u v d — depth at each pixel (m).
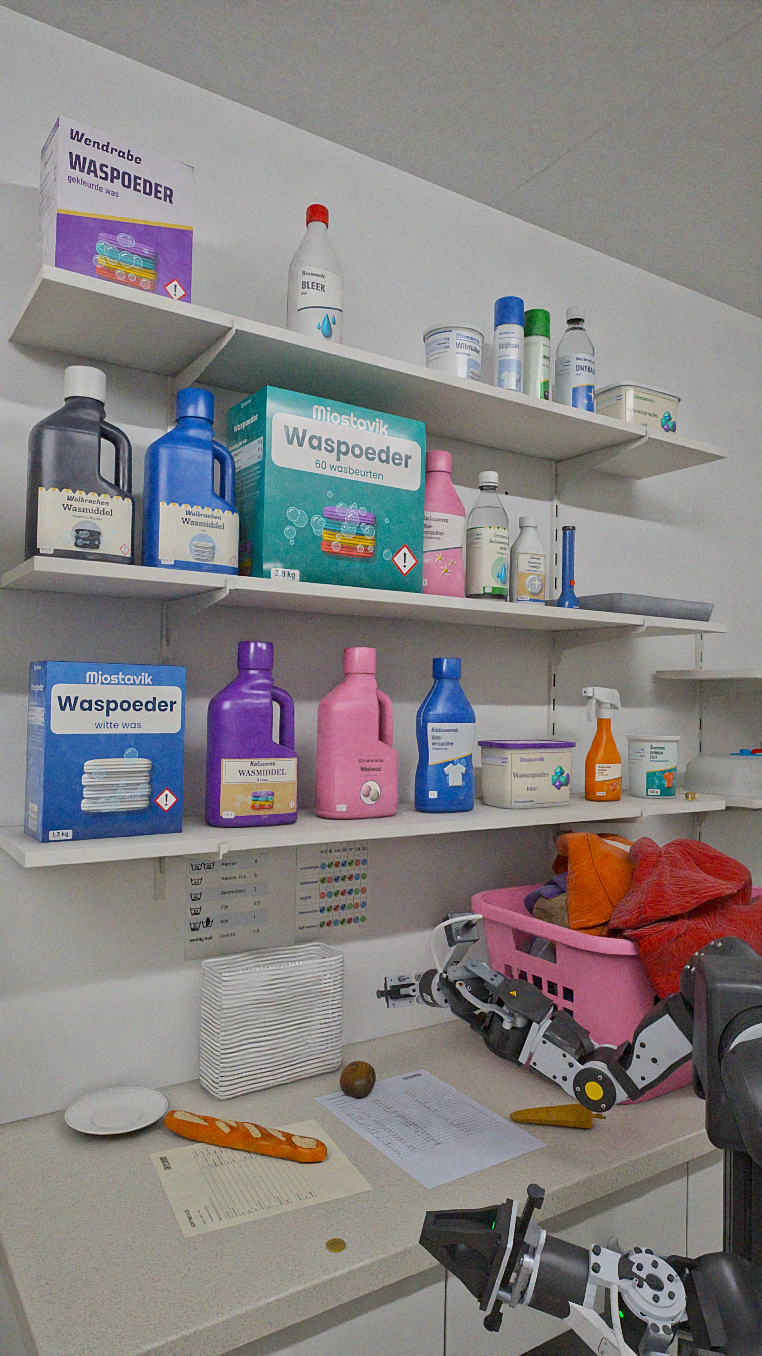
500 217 1.809
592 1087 1.140
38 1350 0.837
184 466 1.235
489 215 1.793
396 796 1.454
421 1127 1.282
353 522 1.367
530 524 1.621
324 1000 1.453
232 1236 1.016
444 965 1.306
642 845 1.451
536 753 1.595
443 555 1.512
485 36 1.333
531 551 1.613
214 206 1.468
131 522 1.212
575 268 1.924
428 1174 1.156
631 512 2.011
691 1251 1.311
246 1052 1.370
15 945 1.285
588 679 1.930
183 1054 1.421
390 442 1.407
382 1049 1.564
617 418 1.771
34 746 1.175
